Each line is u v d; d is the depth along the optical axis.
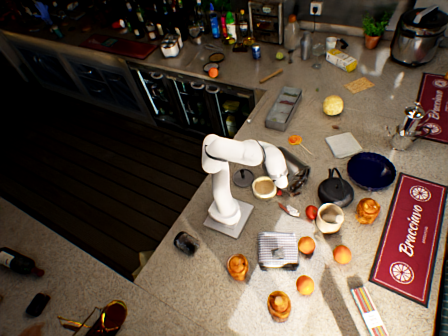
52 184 3.080
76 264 1.433
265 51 2.360
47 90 4.195
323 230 1.314
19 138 3.599
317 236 1.351
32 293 1.372
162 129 3.334
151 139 3.258
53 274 1.417
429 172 1.475
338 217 1.240
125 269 2.383
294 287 1.228
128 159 3.115
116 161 3.122
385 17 2.082
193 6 2.845
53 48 3.211
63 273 1.413
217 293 1.256
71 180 3.042
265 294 1.227
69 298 1.333
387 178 1.485
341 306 1.160
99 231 2.612
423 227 1.304
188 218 1.505
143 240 2.495
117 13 3.211
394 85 1.903
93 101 3.740
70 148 3.354
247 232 1.412
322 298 1.187
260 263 1.270
